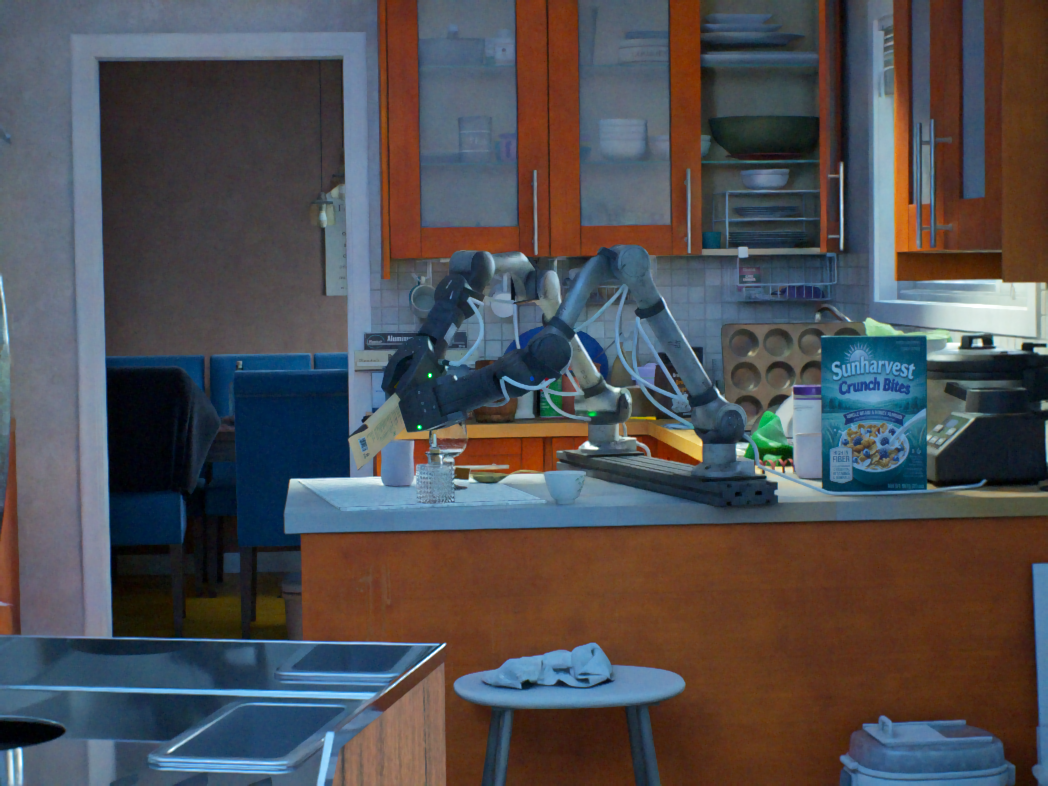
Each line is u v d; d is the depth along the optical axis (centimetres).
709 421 406.9
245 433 798.6
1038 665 407.6
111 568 952.6
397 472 436.3
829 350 418.3
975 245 409.8
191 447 799.5
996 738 392.8
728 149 667.7
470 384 396.5
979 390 430.3
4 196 666.6
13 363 669.1
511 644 402.3
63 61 665.9
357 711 220.0
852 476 419.0
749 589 405.6
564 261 682.1
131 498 809.4
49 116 666.4
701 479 402.8
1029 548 409.9
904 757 384.2
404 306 678.7
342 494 424.1
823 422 419.4
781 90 684.6
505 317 681.5
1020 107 391.1
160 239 977.5
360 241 675.4
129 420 799.8
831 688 408.1
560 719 403.9
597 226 650.1
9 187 666.6
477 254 421.2
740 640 406.0
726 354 563.1
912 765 384.0
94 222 668.5
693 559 404.3
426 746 250.1
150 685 265.9
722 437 404.9
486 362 618.7
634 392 637.8
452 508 400.5
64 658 267.6
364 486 438.8
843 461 419.2
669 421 618.0
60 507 673.6
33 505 672.8
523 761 403.7
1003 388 438.6
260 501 802.1
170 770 222.9
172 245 978.1
